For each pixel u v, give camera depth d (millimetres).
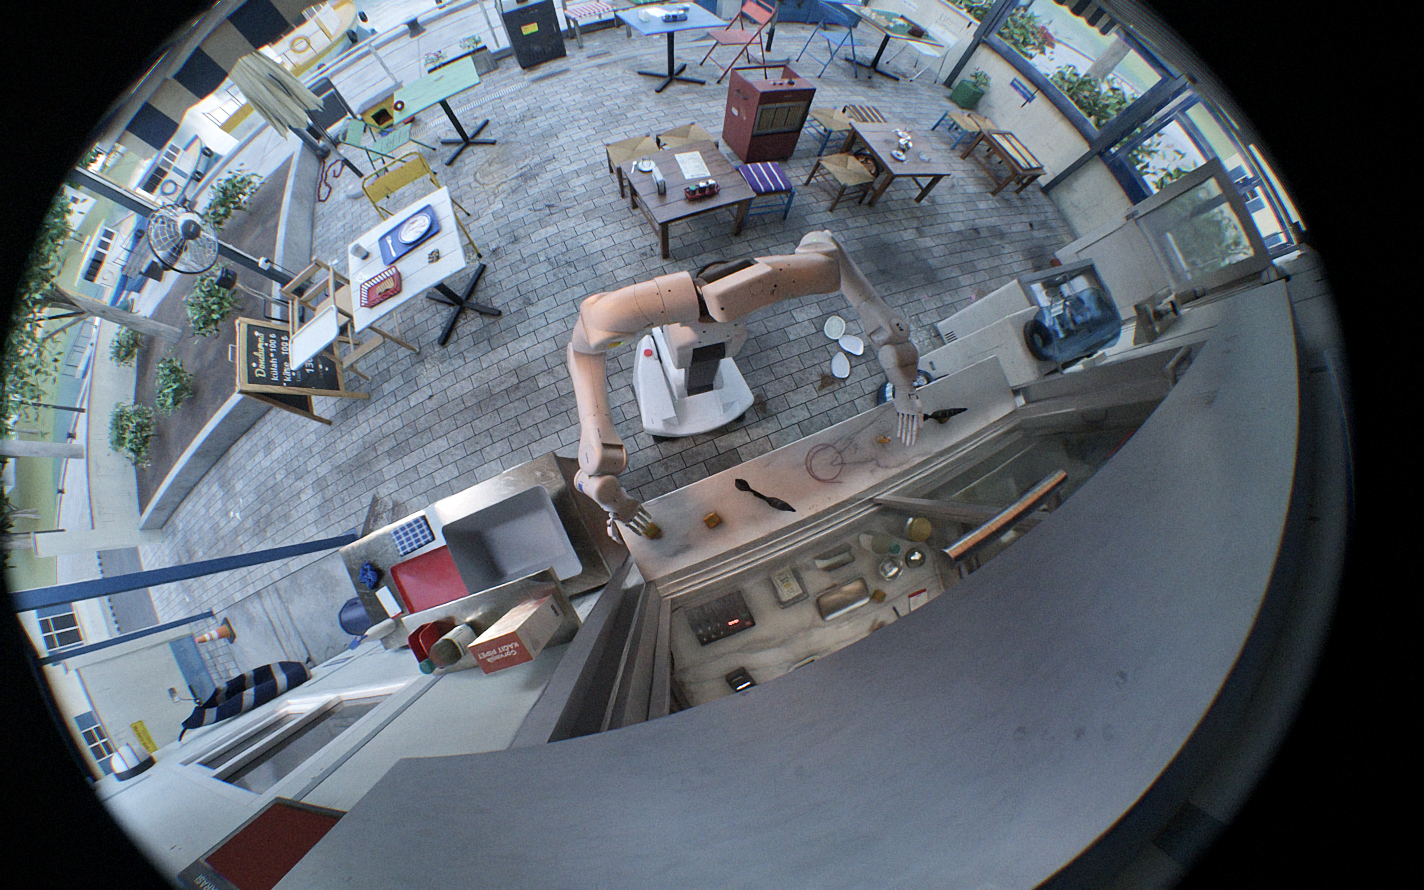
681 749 153
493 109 2274
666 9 1553
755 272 580
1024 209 2246
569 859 89
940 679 126
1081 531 152
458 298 2087
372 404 2174
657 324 687
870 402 2173
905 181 2240
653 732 174
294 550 1568
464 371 2180
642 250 2207
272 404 1520
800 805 94
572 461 1488
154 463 1867
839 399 2173
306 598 2122
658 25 1539
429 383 2178
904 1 1653
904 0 1638
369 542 1249
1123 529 124
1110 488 164
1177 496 104
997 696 97
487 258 2209
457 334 2188
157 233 512
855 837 70
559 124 2258
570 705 468
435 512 1254
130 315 1147
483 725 501
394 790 142
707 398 1870
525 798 134
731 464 2160
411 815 118
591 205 2221
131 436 1431
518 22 1678
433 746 445
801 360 2181
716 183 1738
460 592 1233
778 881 63
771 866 70
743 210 1921
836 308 2194
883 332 868
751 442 2164
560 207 2222
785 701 164
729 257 2205
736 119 1899
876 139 1798
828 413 2170
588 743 178
